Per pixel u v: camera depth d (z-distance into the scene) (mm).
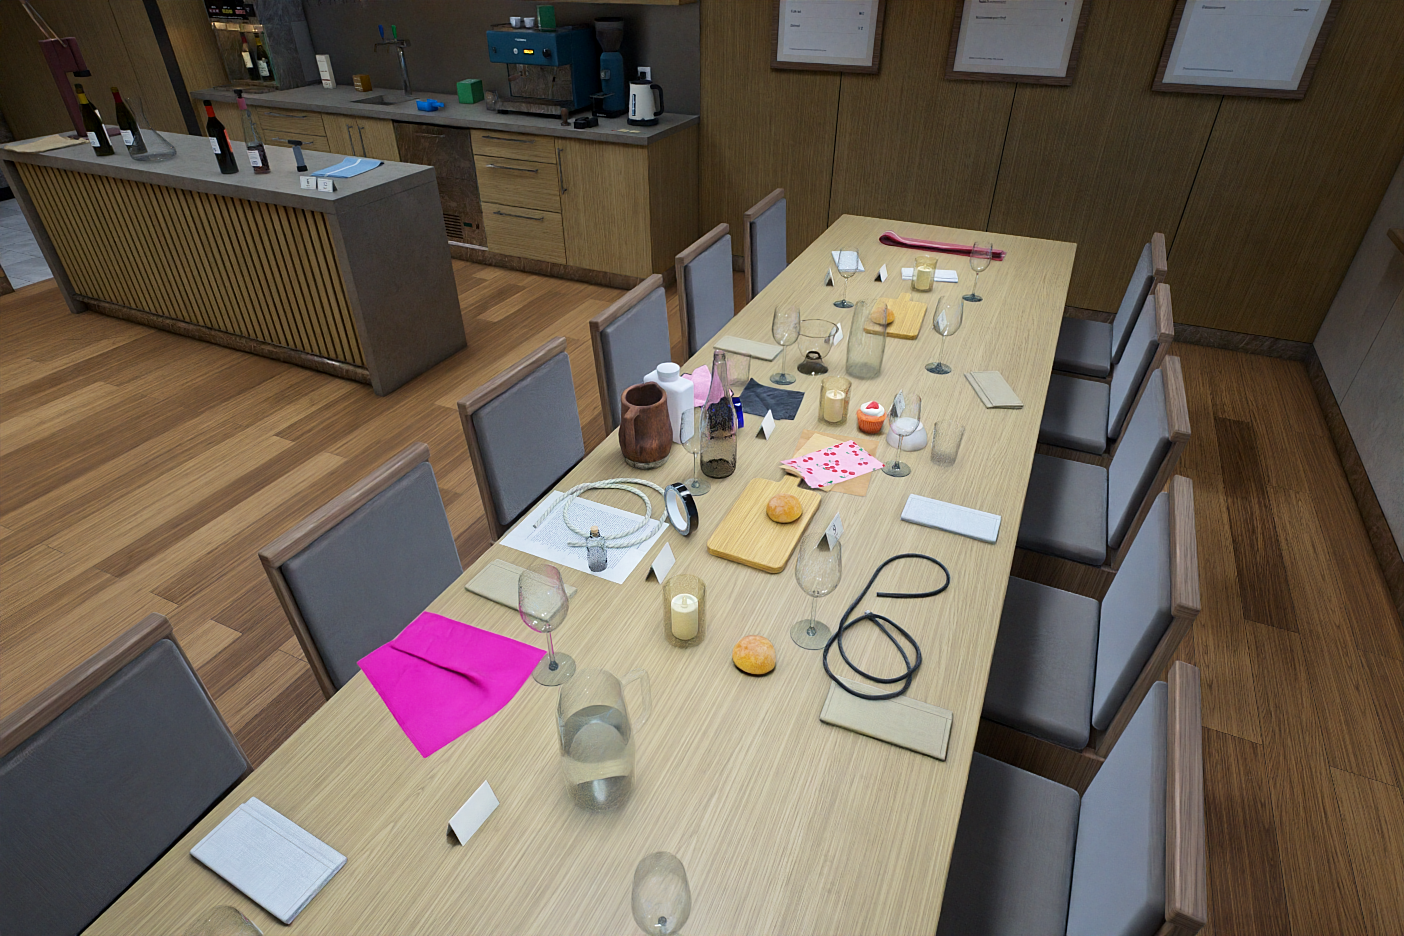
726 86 4497
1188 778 1056
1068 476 2314
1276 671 2311
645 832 1116
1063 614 1846
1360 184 3517
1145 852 1023
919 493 1788
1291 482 3104
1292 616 2497
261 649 2398
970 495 1781
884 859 1082
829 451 1928
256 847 1087
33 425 3504
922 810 1142
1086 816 1359
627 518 1715
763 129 4533
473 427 1963
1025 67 3816
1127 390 2382
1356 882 1798
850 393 2179
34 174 4057
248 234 3576
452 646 1407
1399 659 2348
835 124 4349
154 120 5614
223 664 2349
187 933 1005
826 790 1169
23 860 1158
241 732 2148
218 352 4112
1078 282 4231
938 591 1512
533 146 4499
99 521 2926
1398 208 3313
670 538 1659
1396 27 3213
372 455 3291
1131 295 2922
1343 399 3362
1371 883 1796
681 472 1862
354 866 1076
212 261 3792
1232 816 1933
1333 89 3393
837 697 1297
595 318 2332
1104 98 3760
